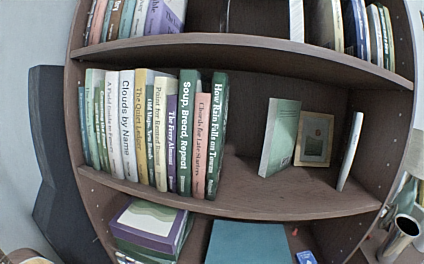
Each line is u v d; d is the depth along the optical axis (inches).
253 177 15.51
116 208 18.64
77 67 11.46
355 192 11.49
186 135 10.62
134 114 11.37
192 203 10.94
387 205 16.11
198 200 11.38
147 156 11.82
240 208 10.75
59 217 12.92
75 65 11.15
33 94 11.38
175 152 11.24
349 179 14.20
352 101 16.66
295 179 15.11
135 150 12.15
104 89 11.28
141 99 11.03
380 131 11.15
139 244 13.07
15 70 9.12
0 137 7.46
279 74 17.82
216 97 10.04
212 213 10.71
